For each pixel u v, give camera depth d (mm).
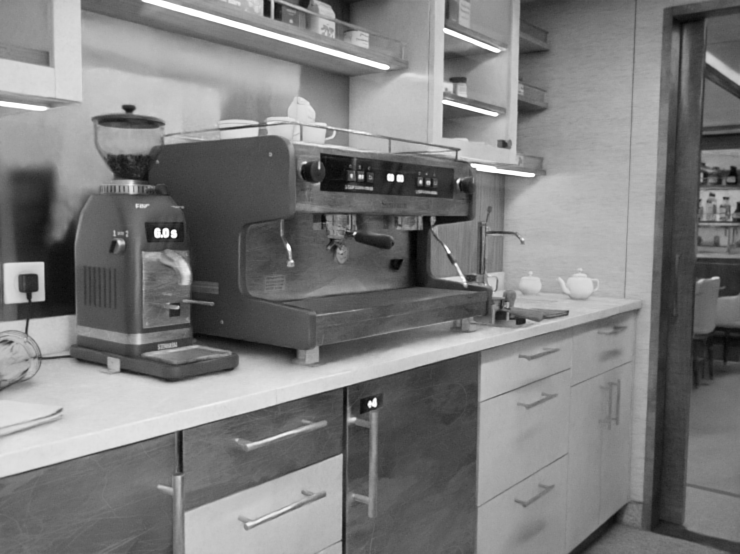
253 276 1630
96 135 1661
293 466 1373
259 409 1297
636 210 2869
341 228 1638
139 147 1751
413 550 1713
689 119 2847
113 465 1069
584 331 2468
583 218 3004
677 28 2800
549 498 2317
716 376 5879
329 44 1918
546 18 3056
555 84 3047
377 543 1598
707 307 5409
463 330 1990
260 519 1254
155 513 1132
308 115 1752
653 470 2881
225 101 1950
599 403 2619
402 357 1604
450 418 1812
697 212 2860
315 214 1655
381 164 1694
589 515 2603
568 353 2371
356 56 2047
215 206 1585
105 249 1443
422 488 1729
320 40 1889
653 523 2921
